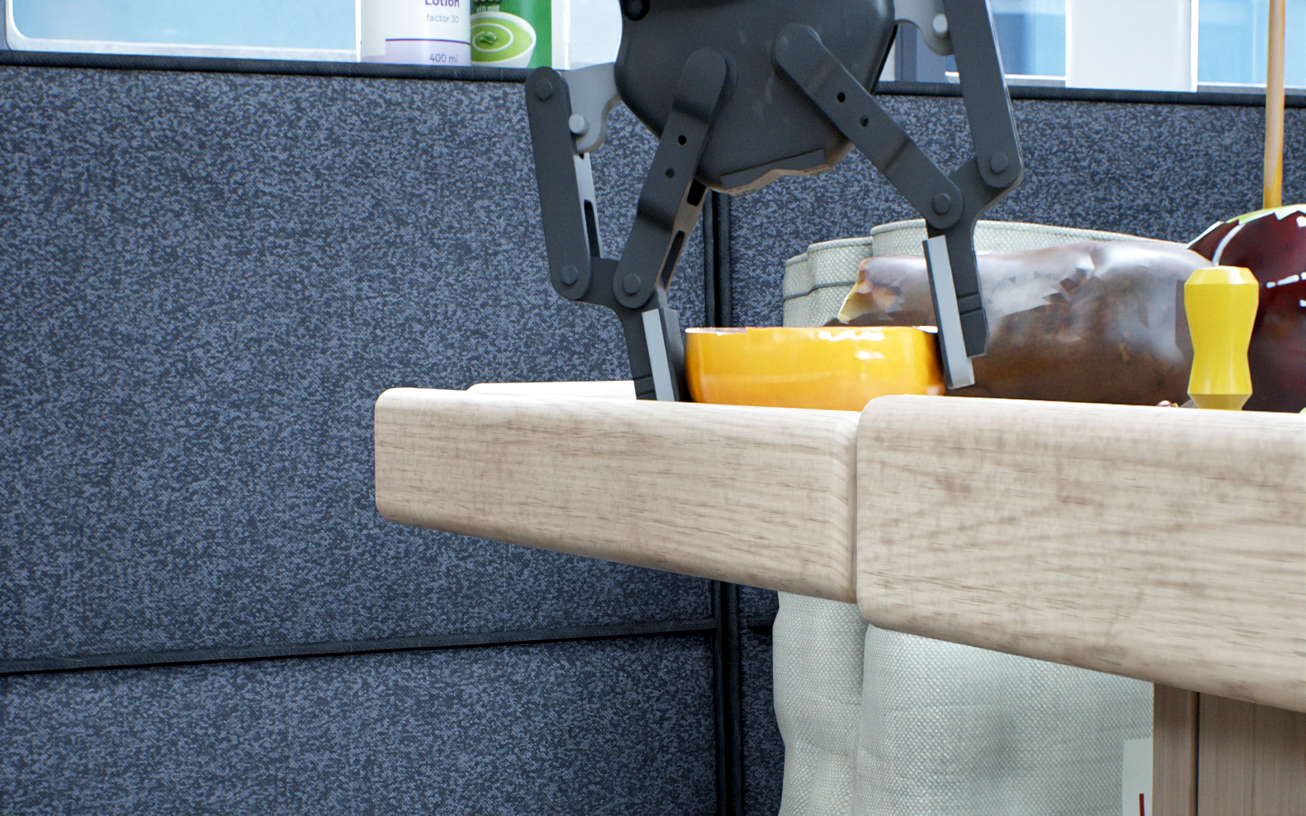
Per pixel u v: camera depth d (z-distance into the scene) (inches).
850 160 69.19
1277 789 24.52
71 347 60.87
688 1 32.34
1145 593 22.13
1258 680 20.91
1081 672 57.07
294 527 63.18
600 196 66.34
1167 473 21.80
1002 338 36.77
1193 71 80.06
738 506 28.39
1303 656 20.40
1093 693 57.20
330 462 63.48
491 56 71.95
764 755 68.98
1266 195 41.63
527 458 33.27
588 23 96.27
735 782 68.98
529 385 40.43
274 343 62.86
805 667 59.42
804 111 32.19
